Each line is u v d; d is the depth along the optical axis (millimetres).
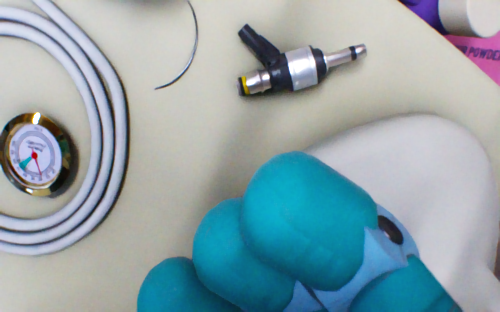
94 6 171
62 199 198
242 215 66
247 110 204
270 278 74
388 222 68
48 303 216
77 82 175
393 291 57
